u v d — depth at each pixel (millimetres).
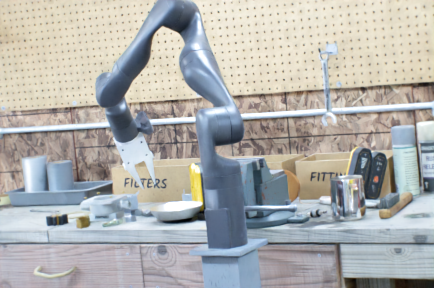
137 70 2870
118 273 2957
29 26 3711
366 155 2939
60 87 3686
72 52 3644
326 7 3209
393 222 2650
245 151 3425
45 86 3714
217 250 2494
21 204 3581
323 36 3225
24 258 3099
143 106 3576
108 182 3625
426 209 2784
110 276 2971
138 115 3076
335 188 2725
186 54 2642
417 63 3105
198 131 2505
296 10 3254
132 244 2926
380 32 3143
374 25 3149
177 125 3526
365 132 3233
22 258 3102
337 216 2730
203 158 2505
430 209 2778
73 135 3723
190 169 3119
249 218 2762
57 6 3651
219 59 3394
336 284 2664
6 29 3757
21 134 3821
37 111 3776
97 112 3662
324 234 2662
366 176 2949
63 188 3564
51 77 3698
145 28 2800
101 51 3591
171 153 3550
